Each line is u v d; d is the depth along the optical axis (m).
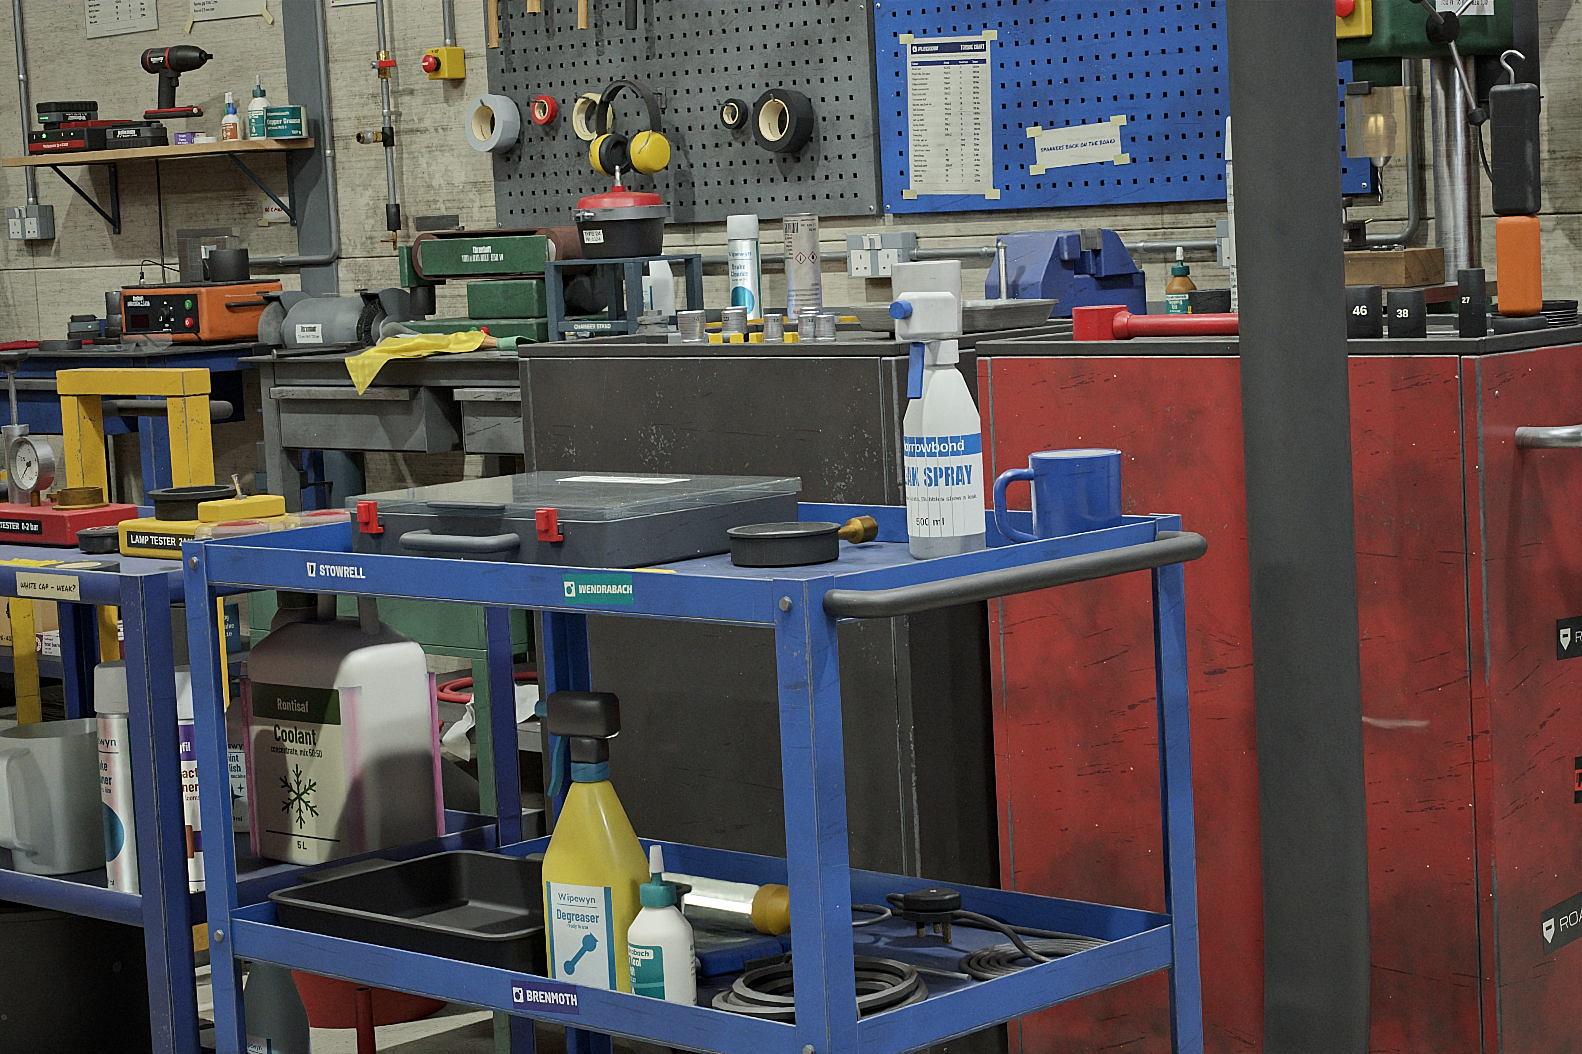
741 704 3.971
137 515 3.901
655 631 4.062
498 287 6.911
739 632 3.960
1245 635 3.440
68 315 8.532
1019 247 5.400
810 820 2.617
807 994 2.640
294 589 3.055
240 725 3.745
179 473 5.352
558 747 2.923
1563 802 3.347
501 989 2.909
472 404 6.423
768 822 3.961
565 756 3.522
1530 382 3.278
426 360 6.458
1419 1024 3.342
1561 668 3.336
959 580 2.644
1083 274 5.433
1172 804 2.938
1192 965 2.966
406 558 2.937
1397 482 3.291
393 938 3.055
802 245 6.023
